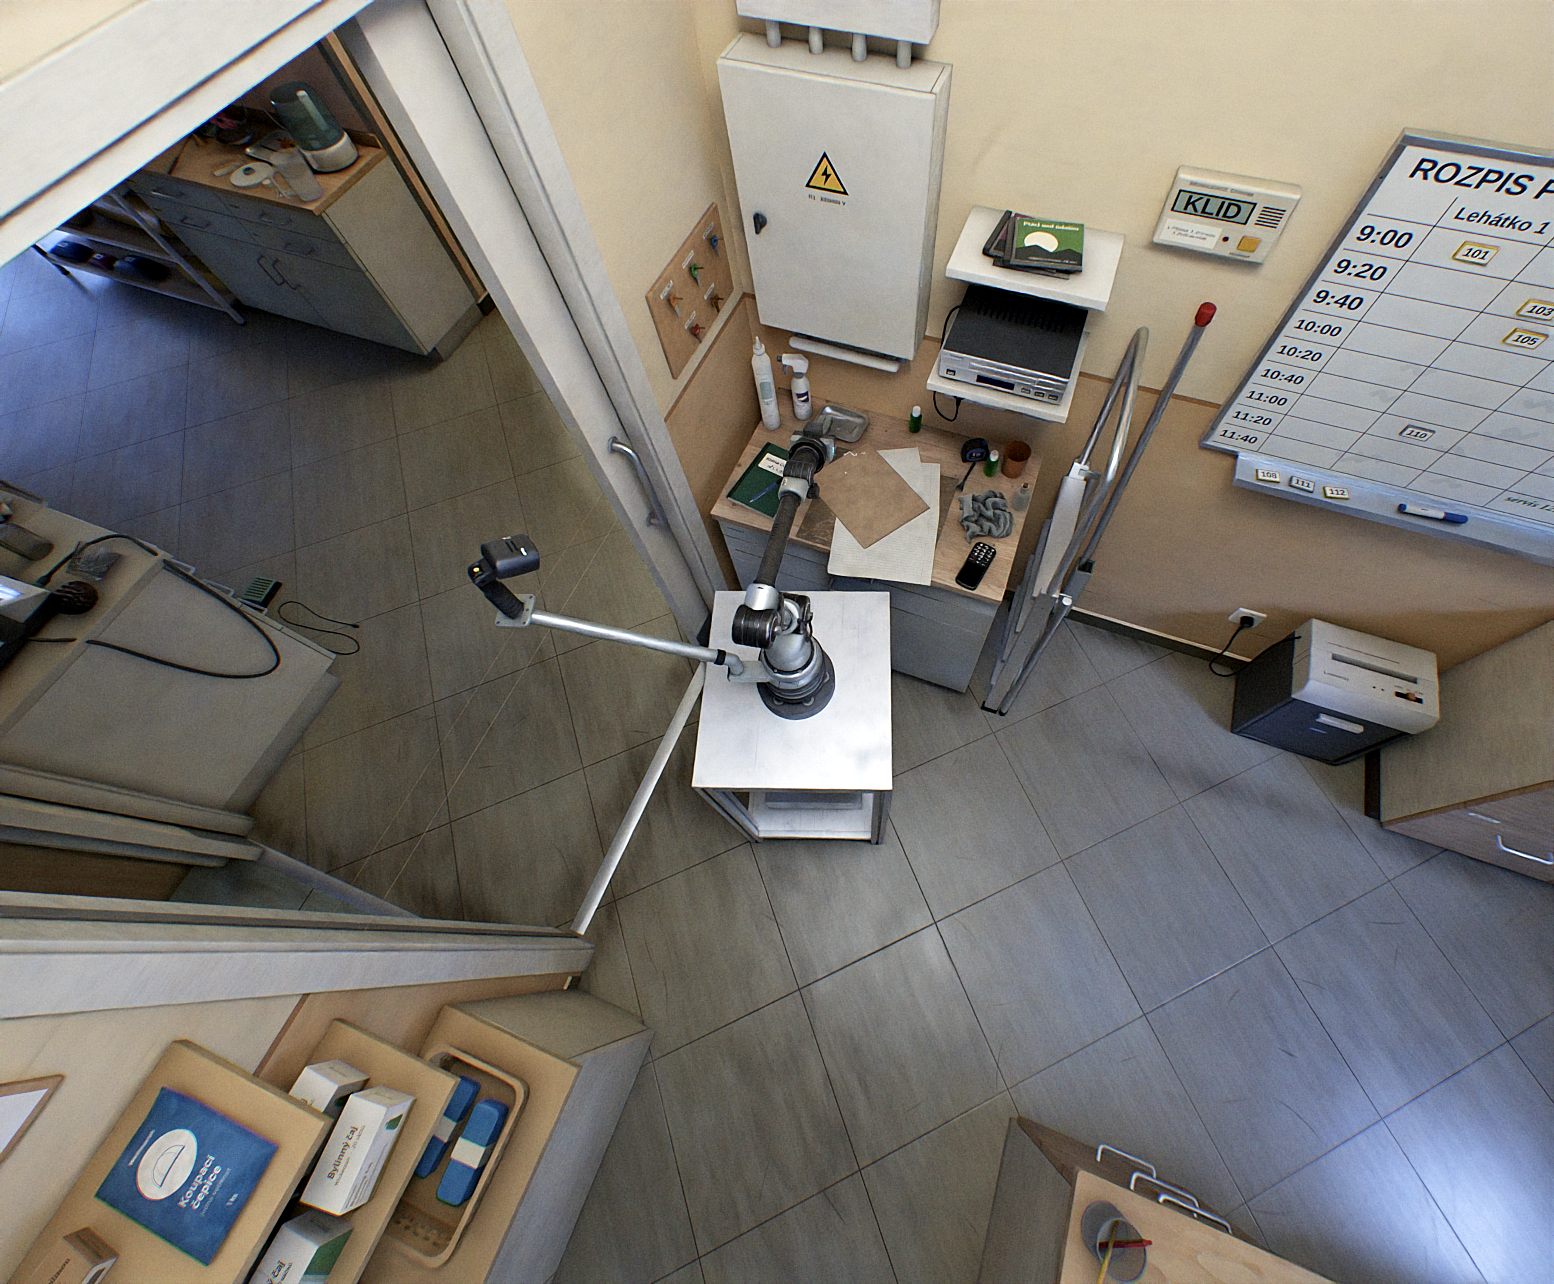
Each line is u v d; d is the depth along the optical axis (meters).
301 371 3.338
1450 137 1.023
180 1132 0.815
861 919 2.147
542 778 2.378
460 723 2.479
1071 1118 1.901
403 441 3.113
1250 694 2.316
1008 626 2.375
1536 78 0.949
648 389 1.471
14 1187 0.747
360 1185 0.986
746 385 1.989
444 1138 1.295
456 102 0.923
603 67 1.090
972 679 2.513
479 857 2.260
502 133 0.965
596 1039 1.618
